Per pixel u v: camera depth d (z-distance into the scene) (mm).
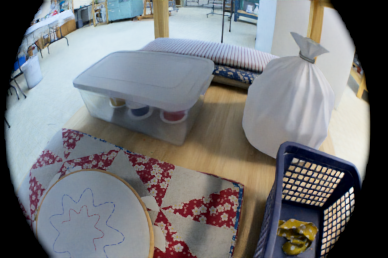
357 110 1010
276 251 198
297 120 255
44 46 3247
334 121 867
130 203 220
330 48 732
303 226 210
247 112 356
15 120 870
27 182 220
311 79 245
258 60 526
